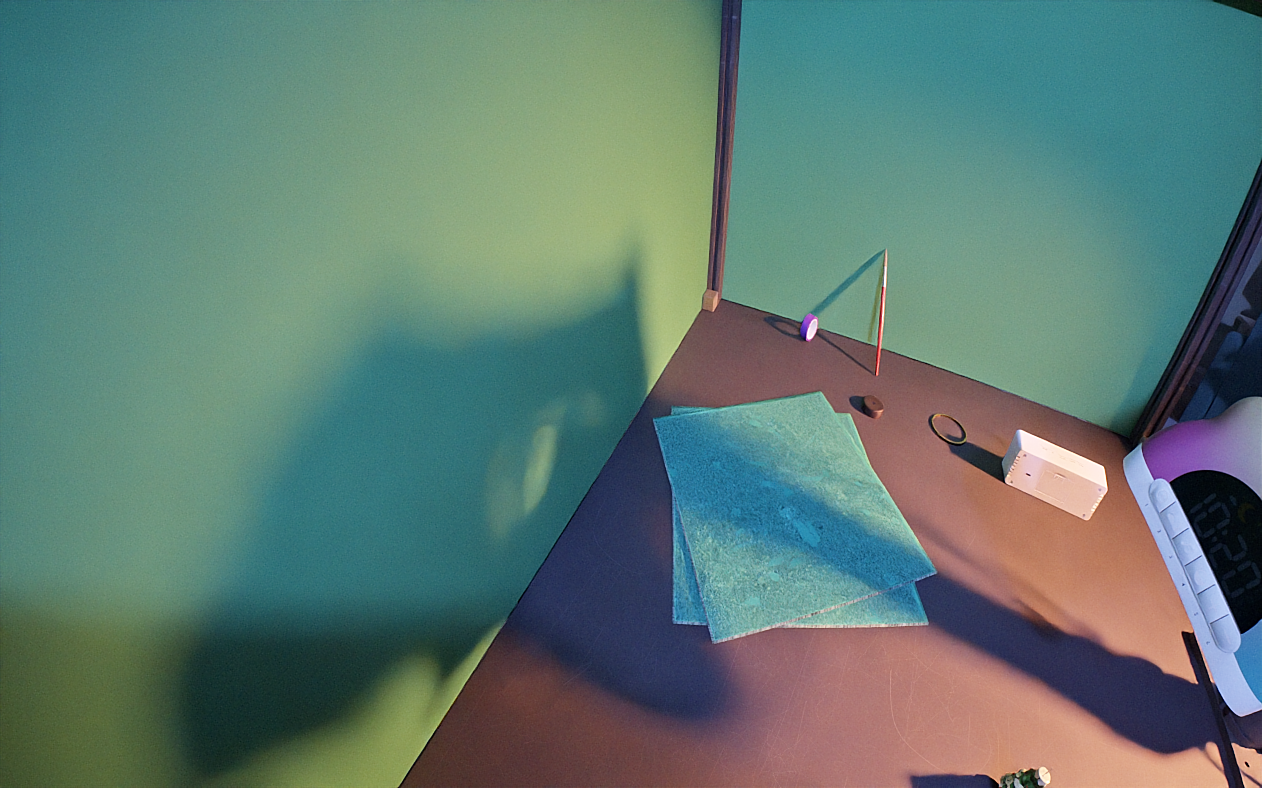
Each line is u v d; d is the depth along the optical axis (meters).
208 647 0.200
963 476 0.596
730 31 0.724
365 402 0.274
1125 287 0.546
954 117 0.611
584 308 0.507
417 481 0.330
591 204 0.473
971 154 0.617
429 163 0.279
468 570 0.410
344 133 0.222
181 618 0.185
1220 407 1.342
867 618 0.464
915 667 0.420
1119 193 0.508
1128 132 0.472
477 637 0.445
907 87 0.632
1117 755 0.315
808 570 0.508
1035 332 0.659
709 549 0.540
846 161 0.734
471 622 0.430
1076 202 0.551
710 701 0.422
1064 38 0.480
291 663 0.251
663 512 0.592
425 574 0.357
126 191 0.138
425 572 0.356
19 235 0.108
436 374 0.327
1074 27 0.466
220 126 0.166
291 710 0.255
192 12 0.143
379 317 0.271
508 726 0.412
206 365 0.182
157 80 0.139
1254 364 1.176
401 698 0.354
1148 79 0.432
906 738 0.374
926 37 0.587
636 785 0.373
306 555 0.252
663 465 0.651
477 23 0.284
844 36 0.651
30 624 0.123
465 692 0.435
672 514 0.589
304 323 0.226
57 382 0.127
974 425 0.670
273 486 0.225
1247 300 1.658
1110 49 0.449
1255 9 0.317
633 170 0.543
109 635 0.154
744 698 0.421
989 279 0.674
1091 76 0.477
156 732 0.176
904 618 0.458
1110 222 0.530
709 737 0.398
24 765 0.120
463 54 0.281
